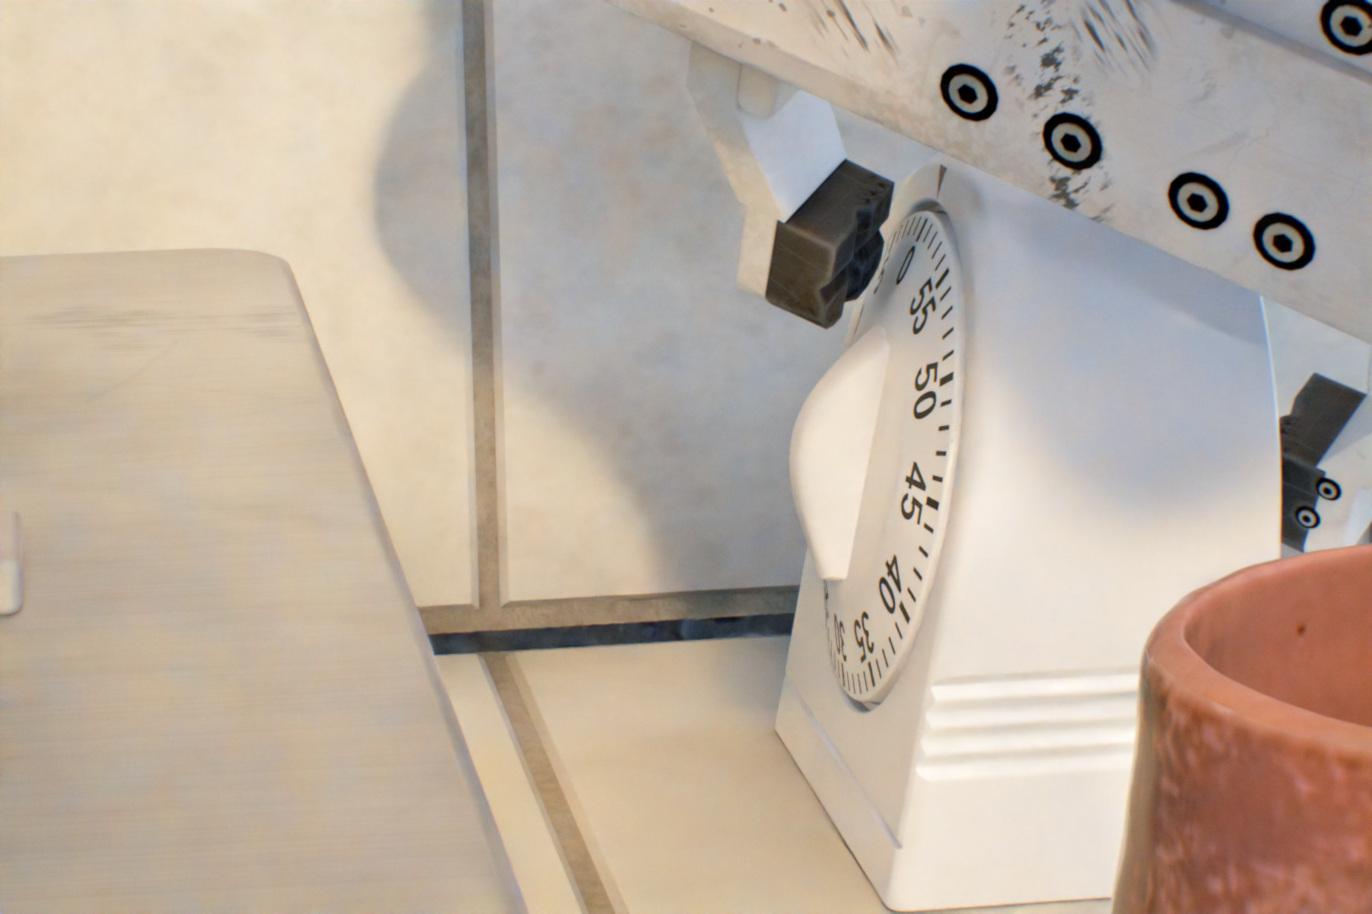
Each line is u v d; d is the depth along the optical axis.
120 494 0.370
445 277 0.642
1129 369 0.518
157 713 0.299
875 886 0.533
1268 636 0.420
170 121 0.630
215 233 0.635
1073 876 0.528
